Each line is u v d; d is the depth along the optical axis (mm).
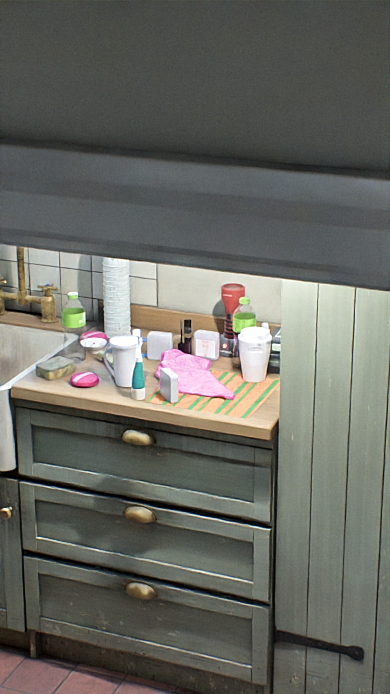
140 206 886
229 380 3570
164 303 3923
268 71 835
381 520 3299
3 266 4087
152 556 3589
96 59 877
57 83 894
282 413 3298
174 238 887
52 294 4054
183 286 3879
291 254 858
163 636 3668
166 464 3469
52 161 892
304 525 3385
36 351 3985
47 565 3731
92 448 3543
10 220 931
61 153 888
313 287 3148
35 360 3998
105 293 3845
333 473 3301
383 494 3268
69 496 3618
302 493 3355
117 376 3518
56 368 3574
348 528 3339
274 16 821
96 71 880
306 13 813
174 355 3672
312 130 837
